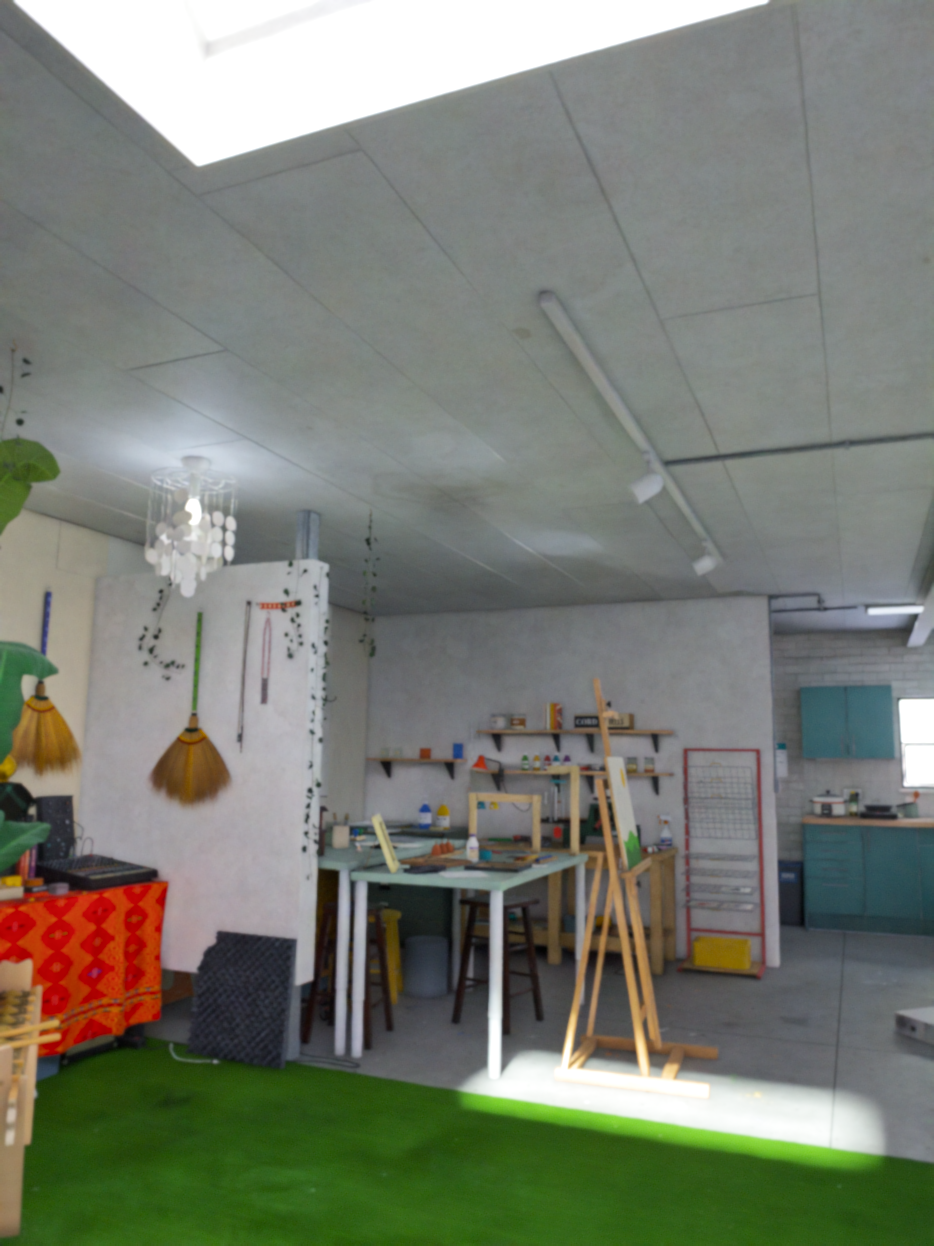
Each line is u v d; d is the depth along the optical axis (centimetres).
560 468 374.0
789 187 188.7
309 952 415.6
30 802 404.9
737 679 642.0
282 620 435.9
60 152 180.3
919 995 530.7
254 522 465.9
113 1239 248.1
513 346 264.5
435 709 728.2
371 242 211.8
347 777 717.5
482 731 688.4
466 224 204.0
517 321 249.1
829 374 279.6
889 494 402.1
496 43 159.6
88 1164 294.3
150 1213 263.3
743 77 158.2
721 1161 304.6
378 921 455.0
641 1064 379.2
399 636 750.4
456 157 181.1
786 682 828.6
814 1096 366.8
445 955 525.8
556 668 694.5
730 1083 381.7
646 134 173.5
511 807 691.9
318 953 437.3
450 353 269.6
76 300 239.9
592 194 192.4
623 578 594.3
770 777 623.9
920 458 354.3
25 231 207.9
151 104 171.2
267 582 442.5
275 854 418.4
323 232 207.9
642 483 341.2
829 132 171.7
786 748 819.9
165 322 251.9
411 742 732.0
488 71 159.3
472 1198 276.8
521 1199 276.6
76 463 374.9
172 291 235.0
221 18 187.2
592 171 184.9
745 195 191.8
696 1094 365.2
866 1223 262.4
